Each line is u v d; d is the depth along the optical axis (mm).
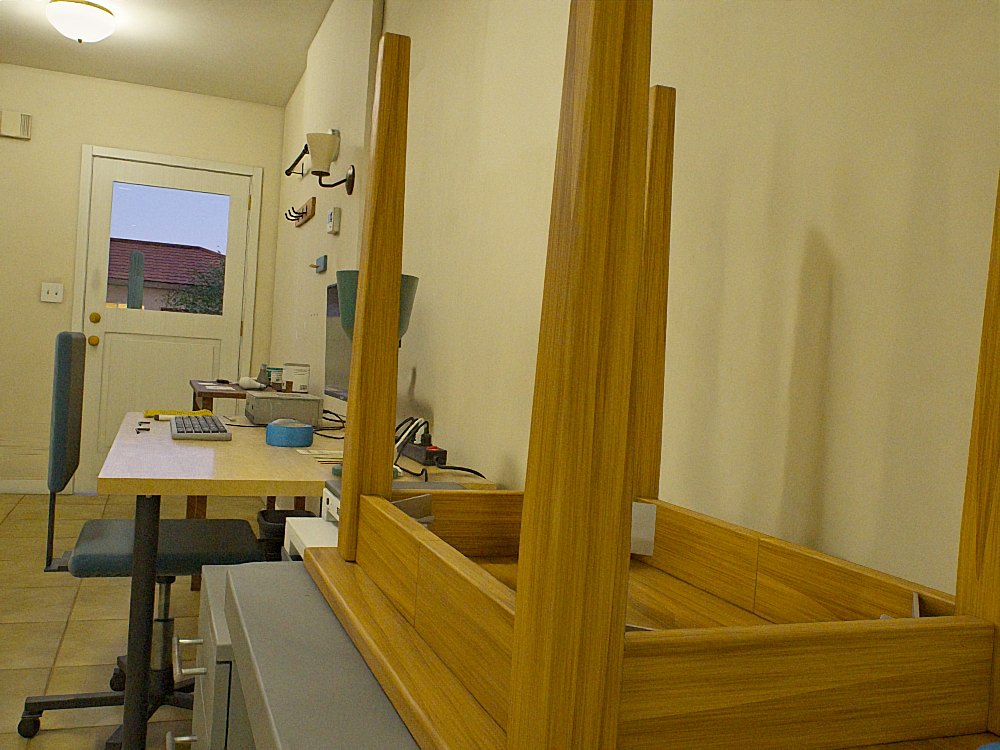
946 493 807
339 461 1888
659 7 1339
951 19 832
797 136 1027
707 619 788
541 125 1742
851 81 950
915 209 859
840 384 940
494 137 1992
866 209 919
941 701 553
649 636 489
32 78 5260
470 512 971
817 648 518
